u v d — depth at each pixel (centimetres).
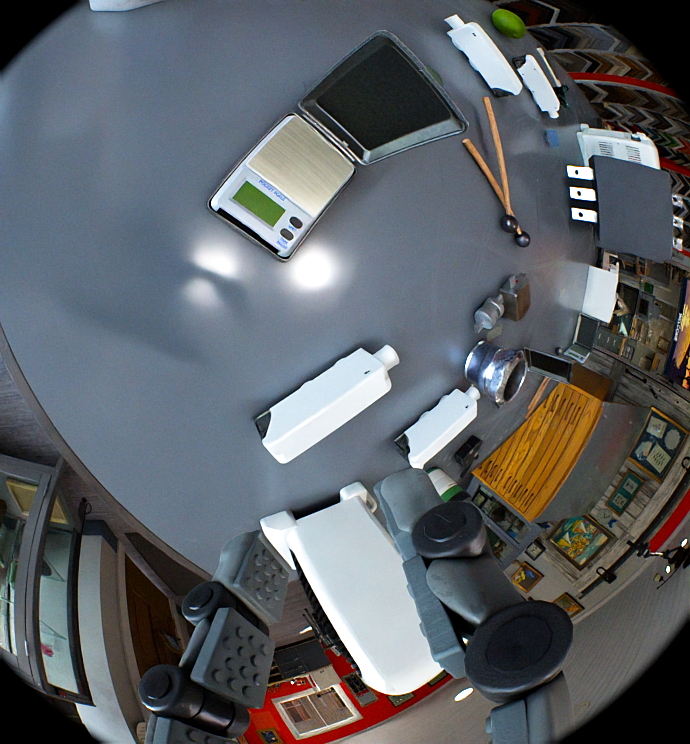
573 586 157.6
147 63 7.7
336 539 27.2
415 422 35.0
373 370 22.0
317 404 21.5
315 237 20.0
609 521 142.9
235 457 24.5
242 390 22.3
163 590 144.0
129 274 14.9
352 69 9.6
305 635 348.4
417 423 33.7
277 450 20.3
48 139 6.7
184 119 11.9
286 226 17.6
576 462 138.9
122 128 10.0
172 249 15.7
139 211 13.5
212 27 7.9
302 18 9.8
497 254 30.5
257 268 19.0
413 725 128.5
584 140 31.7
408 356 29.5
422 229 23.9
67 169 9.1
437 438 30.8
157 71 8.6
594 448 132.4
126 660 44.9
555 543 200.9
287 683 281.7
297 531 28.3
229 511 26.8
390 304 25.7
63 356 14.0
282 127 14.1
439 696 210.4
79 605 51.1
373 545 26.2
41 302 11.8
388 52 7.5
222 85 11.6
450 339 31.8
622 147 22.2
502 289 32.8
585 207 42.8
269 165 15.0
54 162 8.1
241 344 20.7
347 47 12.8
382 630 17.1
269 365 22.5
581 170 30.6
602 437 128.2
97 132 9.0
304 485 30.2
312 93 12.3
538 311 42.2
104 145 9.9
